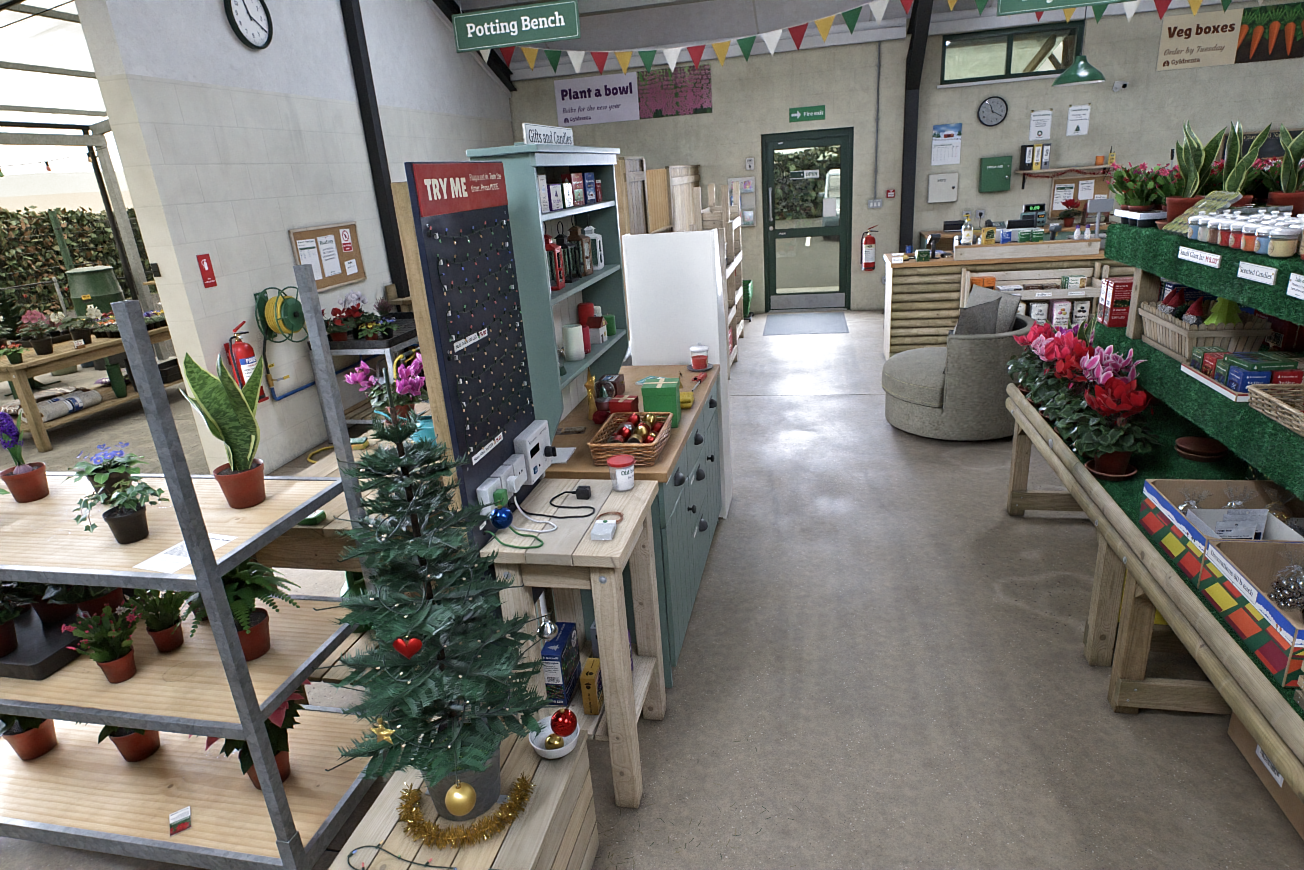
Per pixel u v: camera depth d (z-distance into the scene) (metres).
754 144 8.753
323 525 2.369
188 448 5.865
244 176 4.965
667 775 2.336
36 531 1.932
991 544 3.544
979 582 3.242
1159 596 2.079
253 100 5.042
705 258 3.567
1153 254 2.691
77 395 6.474
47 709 1.871
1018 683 2.617
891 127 8.392
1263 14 7.365
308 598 2.293
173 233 4.421
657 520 2.507
